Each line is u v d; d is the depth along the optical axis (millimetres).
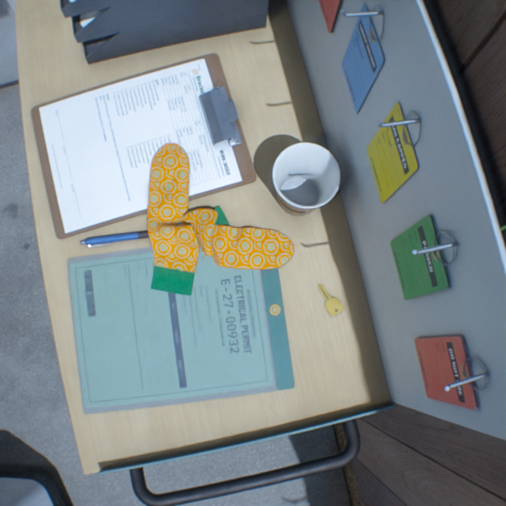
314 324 818
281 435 771
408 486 971
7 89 1758
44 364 1629
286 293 824
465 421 522
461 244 458
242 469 1605
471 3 416
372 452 1247
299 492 1599
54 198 830
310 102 870
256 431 792
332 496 1600
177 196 832
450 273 495
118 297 813
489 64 419
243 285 822
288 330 816
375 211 688
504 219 460
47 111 850
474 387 483
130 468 756
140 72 869
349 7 590
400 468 1008
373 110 604
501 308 407
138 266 821
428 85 447
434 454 783
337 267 832
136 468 820
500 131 431
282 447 1618
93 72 866
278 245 830
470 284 456
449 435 705
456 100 408
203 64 871
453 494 725
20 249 1679
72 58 869
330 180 772
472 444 627
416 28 438
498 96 420
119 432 785
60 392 1619
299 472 813
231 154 849
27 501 1373
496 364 432
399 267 627
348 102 692
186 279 818
